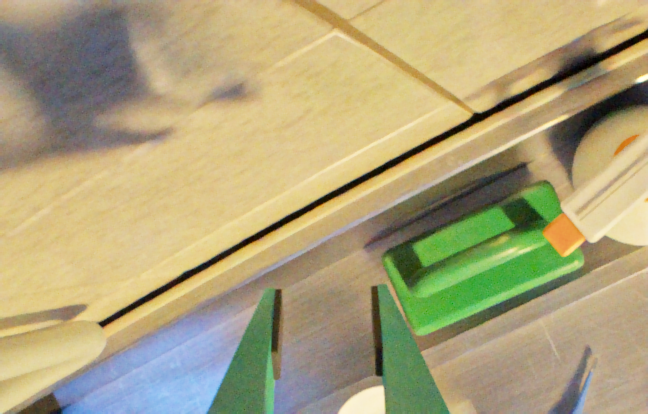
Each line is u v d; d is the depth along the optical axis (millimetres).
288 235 577
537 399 716
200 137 328
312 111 366
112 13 198
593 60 532
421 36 331
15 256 355
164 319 610
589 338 698
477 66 417
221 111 310
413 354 258
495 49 400
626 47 537
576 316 697
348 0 263
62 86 224
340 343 743
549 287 698
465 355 722
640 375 695
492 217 655
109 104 252
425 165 553
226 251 599
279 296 288
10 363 437
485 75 444
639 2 430
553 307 680
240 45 258
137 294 591
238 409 237
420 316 679
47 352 467
